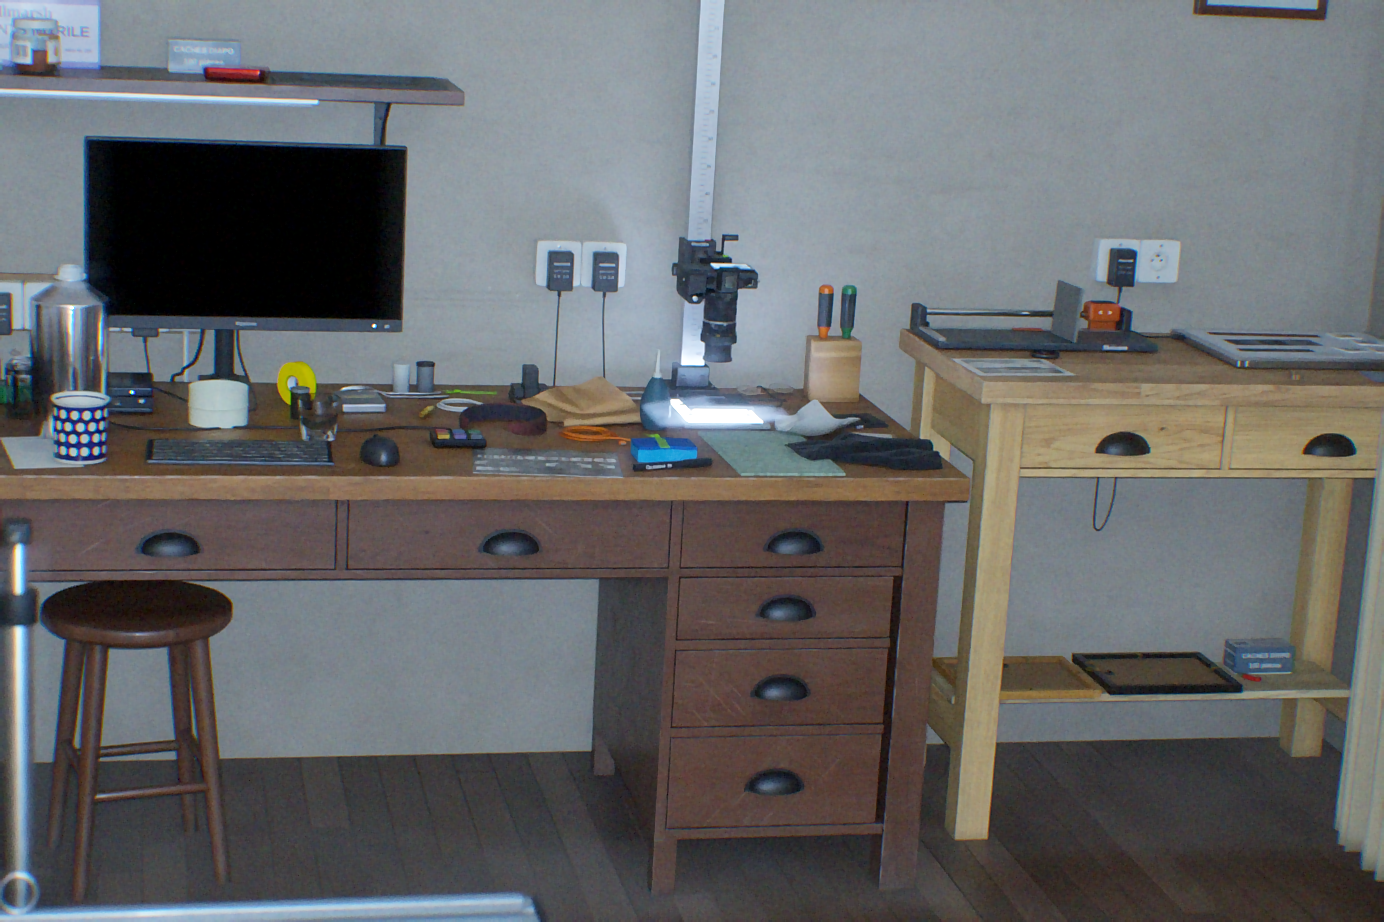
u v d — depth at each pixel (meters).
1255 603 5.137
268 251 4.286
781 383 4.738
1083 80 4.793
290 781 4.658
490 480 3.958
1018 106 4.778
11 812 2.269
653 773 4.217
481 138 4.578
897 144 4.746
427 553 4.008
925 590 4.197
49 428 4.034
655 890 4.231
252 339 4.578
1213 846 4.594
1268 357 4.612
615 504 4.055
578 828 4.509
